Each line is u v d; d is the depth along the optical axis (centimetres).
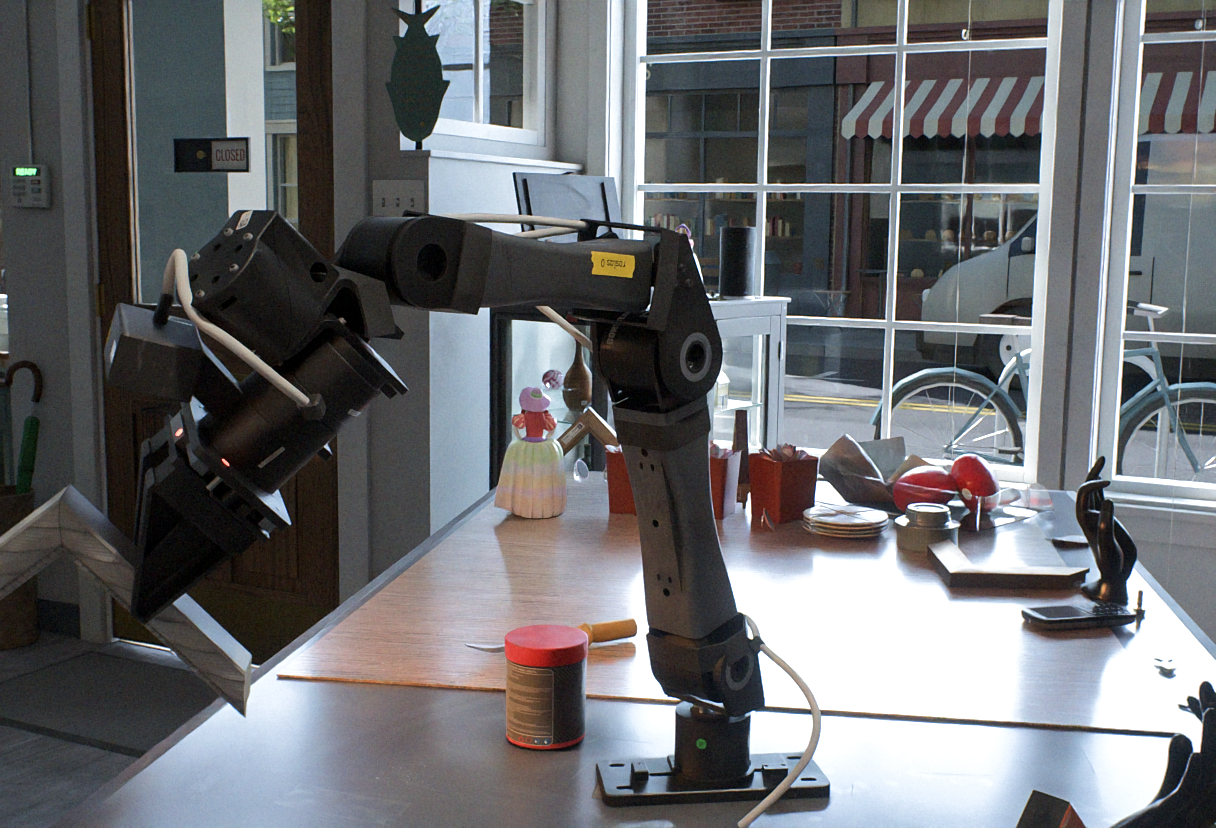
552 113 431.6
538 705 121.5
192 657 84.2
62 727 355.8
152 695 380.8
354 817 108.1
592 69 425.0
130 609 81.6
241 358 75.9
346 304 82.9
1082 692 139.2
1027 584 178.8
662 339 99.8
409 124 356.5
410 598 170.0
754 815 104.0
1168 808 86.6
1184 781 85.3
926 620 164.0
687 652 109.0
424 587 175.2
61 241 417.6
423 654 148.1
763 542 203.3
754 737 126.4
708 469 106.5
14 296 429.1
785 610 167.4
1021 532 212.9
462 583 177.5
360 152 363.7
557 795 112.9
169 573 81.5
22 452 423.8
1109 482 170.6
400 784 114.6
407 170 360.0
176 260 77.2
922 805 112.1
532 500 216.8
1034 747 125.1
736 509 226.8
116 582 81.6
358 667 143.4
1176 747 91.9
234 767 117.6
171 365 76.0
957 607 169.9
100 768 331.4
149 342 75.2
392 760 119.6
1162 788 93.6
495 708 132.9
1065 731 129.2
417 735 125.6
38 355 427.5
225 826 106.1
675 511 105.8
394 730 126.7
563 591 174.4
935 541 197.9
